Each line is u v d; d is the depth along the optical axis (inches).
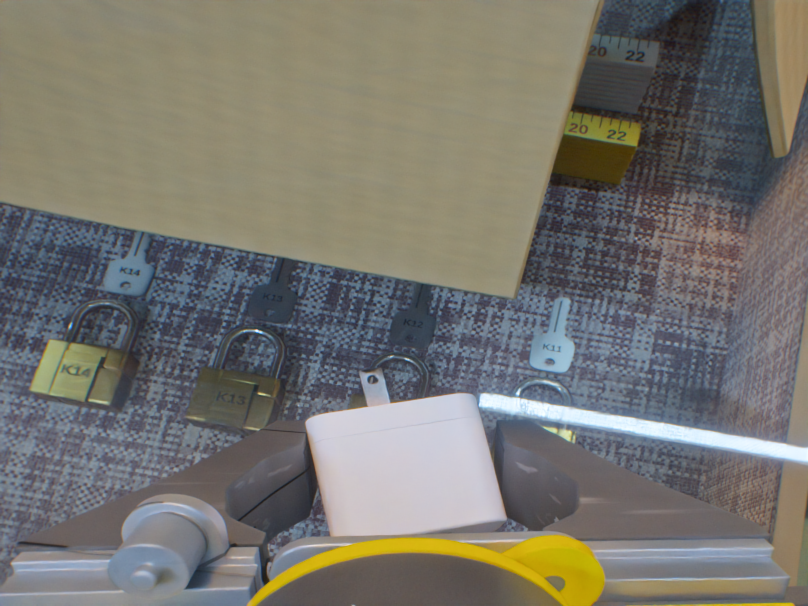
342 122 5.59
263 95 5.53
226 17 5.23
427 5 5.00
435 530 7.15
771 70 6.33
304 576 3.87
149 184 6.17
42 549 4.99
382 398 7.76
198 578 4.81
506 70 5.19
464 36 5.09
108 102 5.74
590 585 4.30
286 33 5.23
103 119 5.84
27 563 4.86
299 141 5.74
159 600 4.71
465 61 5.19
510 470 7.31
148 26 5.35
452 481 7.25
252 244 6.46
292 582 3.88
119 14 5.34
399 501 7.18
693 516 5.58
